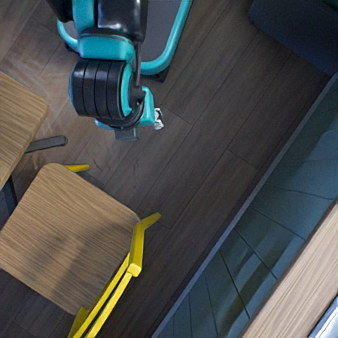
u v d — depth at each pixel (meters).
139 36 0.428
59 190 1.250
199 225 1.688
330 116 1.297
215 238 1.686
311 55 1.590
